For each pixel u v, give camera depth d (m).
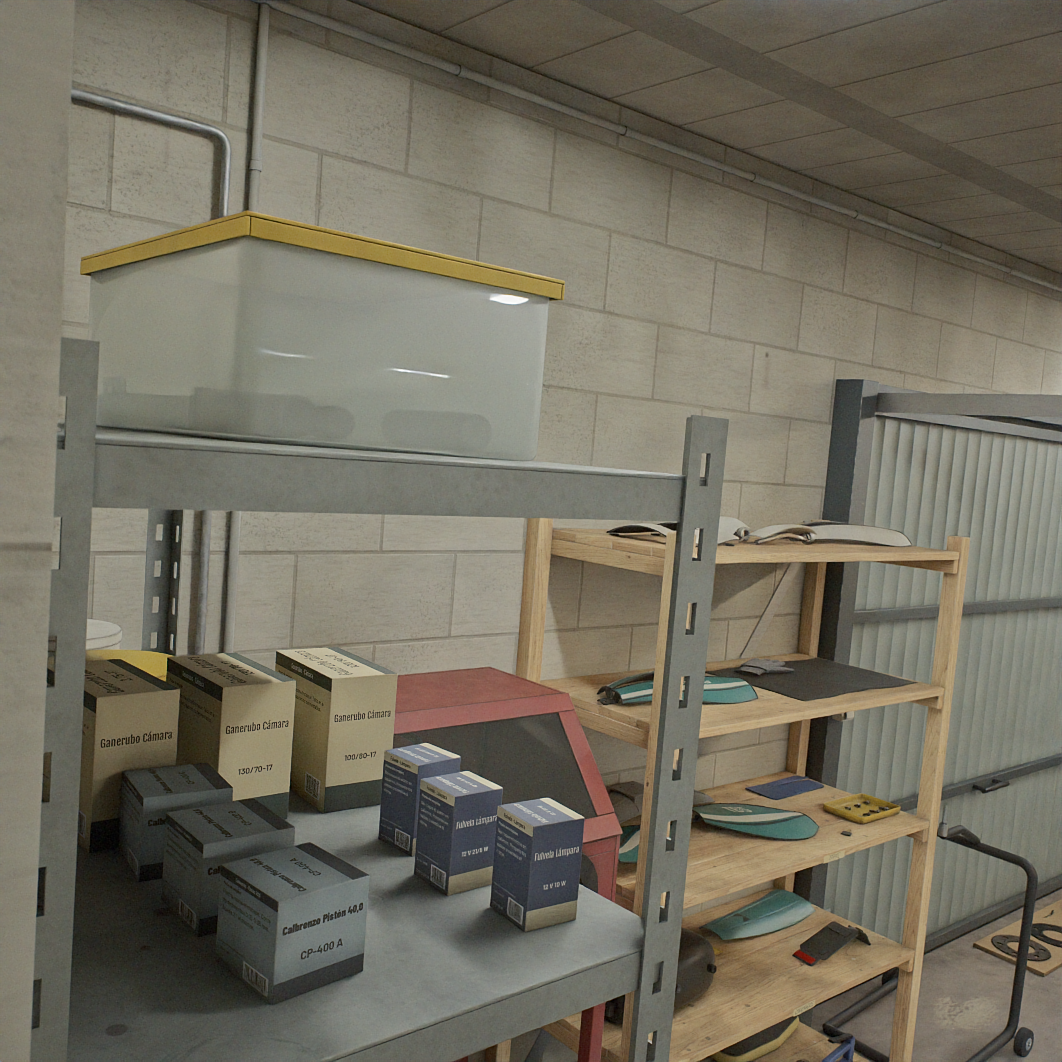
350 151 2.105
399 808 0.839
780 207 2.987
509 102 2.341
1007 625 4.307
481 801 0.772
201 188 1.921
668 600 2.159
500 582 2.481
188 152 1.899
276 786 0.878
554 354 2.509
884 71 2.206
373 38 2.085
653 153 2.643
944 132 2.562
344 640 2.224
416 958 0.668
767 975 2.750
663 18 2.029
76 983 0.607
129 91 1.822
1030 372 4.067
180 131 1.886
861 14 1.942
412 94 2.181
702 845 2.603
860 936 2.978
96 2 1.772
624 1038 2.245
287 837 0.705
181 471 0.468
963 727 4.162
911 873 2.976
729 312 2.897
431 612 2.362
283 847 0.704
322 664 0.948
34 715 0.355
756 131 2.668
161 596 1.442
